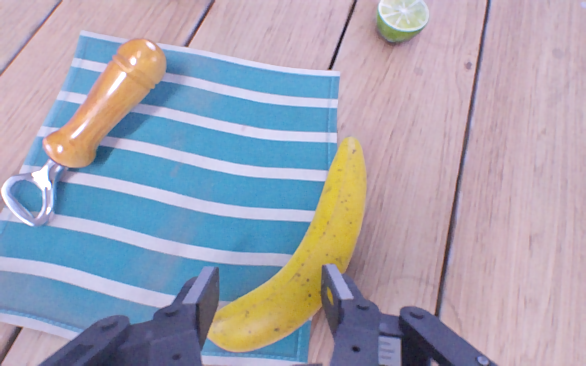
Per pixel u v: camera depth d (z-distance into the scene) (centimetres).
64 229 19.1
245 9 26.0
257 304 15.4
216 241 19.4
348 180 17.8
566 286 19.7
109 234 19.2
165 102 22.5
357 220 17.2
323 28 25.8
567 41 26.7
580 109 24.4
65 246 18.8
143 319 17.6
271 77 23.6
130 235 19.2
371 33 25.8
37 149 20.7
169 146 21.3
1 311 17.4
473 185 21.7
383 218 20.6
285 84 23.5
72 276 18.2
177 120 22.0
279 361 17.3
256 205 20.3
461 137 22.9
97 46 23.7
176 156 21.1
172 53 23.9
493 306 19.1
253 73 23.6
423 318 9.4
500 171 22.2
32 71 22.9
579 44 26.6
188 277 18.6
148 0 25.8
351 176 17.9
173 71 23.3
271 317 15.0
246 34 25.1
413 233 20.3
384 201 21.0
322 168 21.3
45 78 22.8
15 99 22.1
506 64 25.5
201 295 10.9
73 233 19.1
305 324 18.0
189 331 7.8
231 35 25.0
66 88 22.4
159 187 20.3
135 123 21.8
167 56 23.8
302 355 17.4
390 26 22.7
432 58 25.3
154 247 19.0
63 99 22.1
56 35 24.1
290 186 20.8
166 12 25.4
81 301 17.8
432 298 19.0
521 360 18.1
